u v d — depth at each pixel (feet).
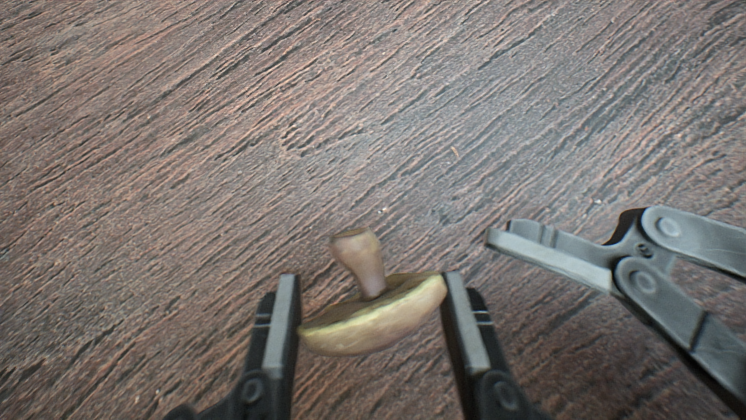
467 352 0.423
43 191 1.070
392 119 1.077
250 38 1.199
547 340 0.871
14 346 0.952
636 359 0.860
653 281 0.444
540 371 0.855
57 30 1.258
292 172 1.045
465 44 1.143
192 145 1.090
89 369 0.919
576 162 1.003
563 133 1.032
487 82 1.097
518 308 0.895
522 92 1.080
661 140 1.007
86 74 1.193
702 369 0.459
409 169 1.027
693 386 0.852
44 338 0.949
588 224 0.948
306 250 0.973
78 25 1.260
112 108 1.147
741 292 0.897
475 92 1.089
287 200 1.020
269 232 0.994
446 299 0.495
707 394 0.850
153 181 1.061
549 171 1.000
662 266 0.460
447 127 1.059
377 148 1.052
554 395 0.844
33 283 0.990
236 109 1.119
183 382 0.892
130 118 1.132
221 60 1.179
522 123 1.049
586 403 0.841
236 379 0.885
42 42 1.246
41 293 0.981
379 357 0.879
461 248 0.950
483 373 0.412
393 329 0.432
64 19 1.272
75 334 0.944
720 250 0.448
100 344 0.932
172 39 1.217
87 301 0.964
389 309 0.430
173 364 0.904
